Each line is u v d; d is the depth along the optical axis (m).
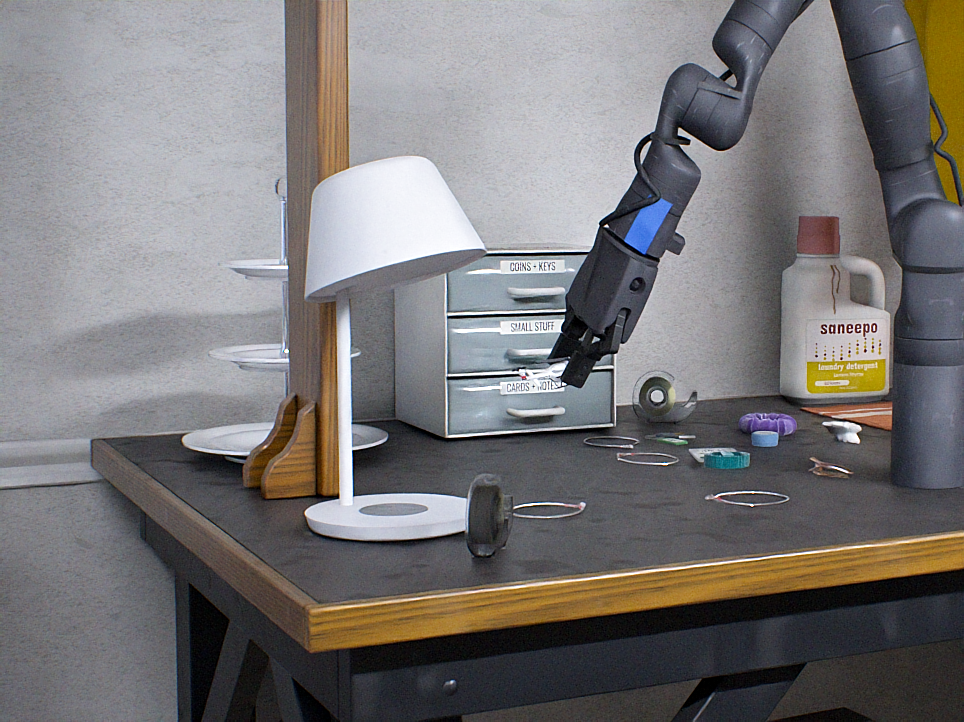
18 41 2.356
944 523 1.917
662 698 2.949
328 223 1.779
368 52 2.595
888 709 3.187
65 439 2.422
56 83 2.385
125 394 2.469
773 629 1.824
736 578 1.731
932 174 2.153
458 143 2.678
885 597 1.892
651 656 1.755
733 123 1.989
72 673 2.469
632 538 1.822
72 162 2.404
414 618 1.567
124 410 2.470
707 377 2.933
